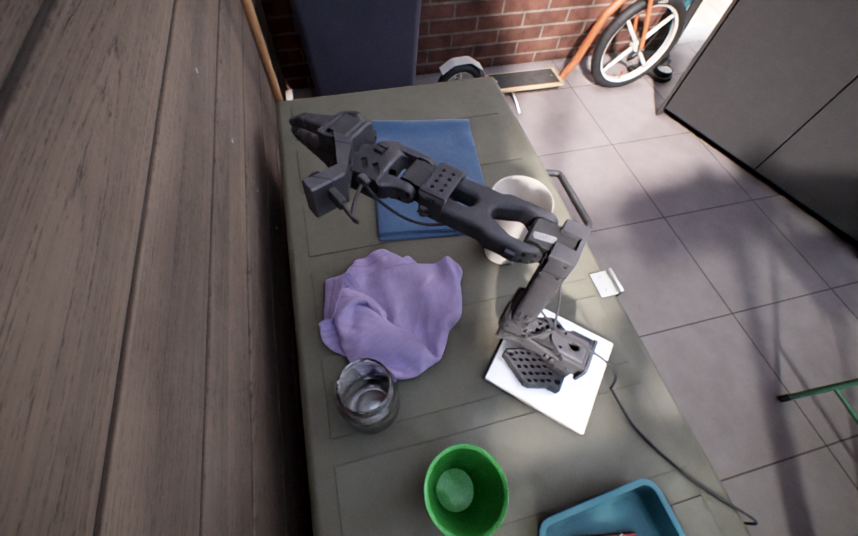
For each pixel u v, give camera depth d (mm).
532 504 455
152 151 368
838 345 1164
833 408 1065
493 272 619
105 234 269
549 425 502
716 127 1520
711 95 1483
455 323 554
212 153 527
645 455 488
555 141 1584
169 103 419
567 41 1824
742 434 1020
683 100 1577
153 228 334
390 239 641
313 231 646
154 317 309
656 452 490
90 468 216
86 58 287
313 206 326
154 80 393
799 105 1279
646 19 1492
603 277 620
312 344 547
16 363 184
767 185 1502
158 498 269
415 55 1240
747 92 1383
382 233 643
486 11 1607
